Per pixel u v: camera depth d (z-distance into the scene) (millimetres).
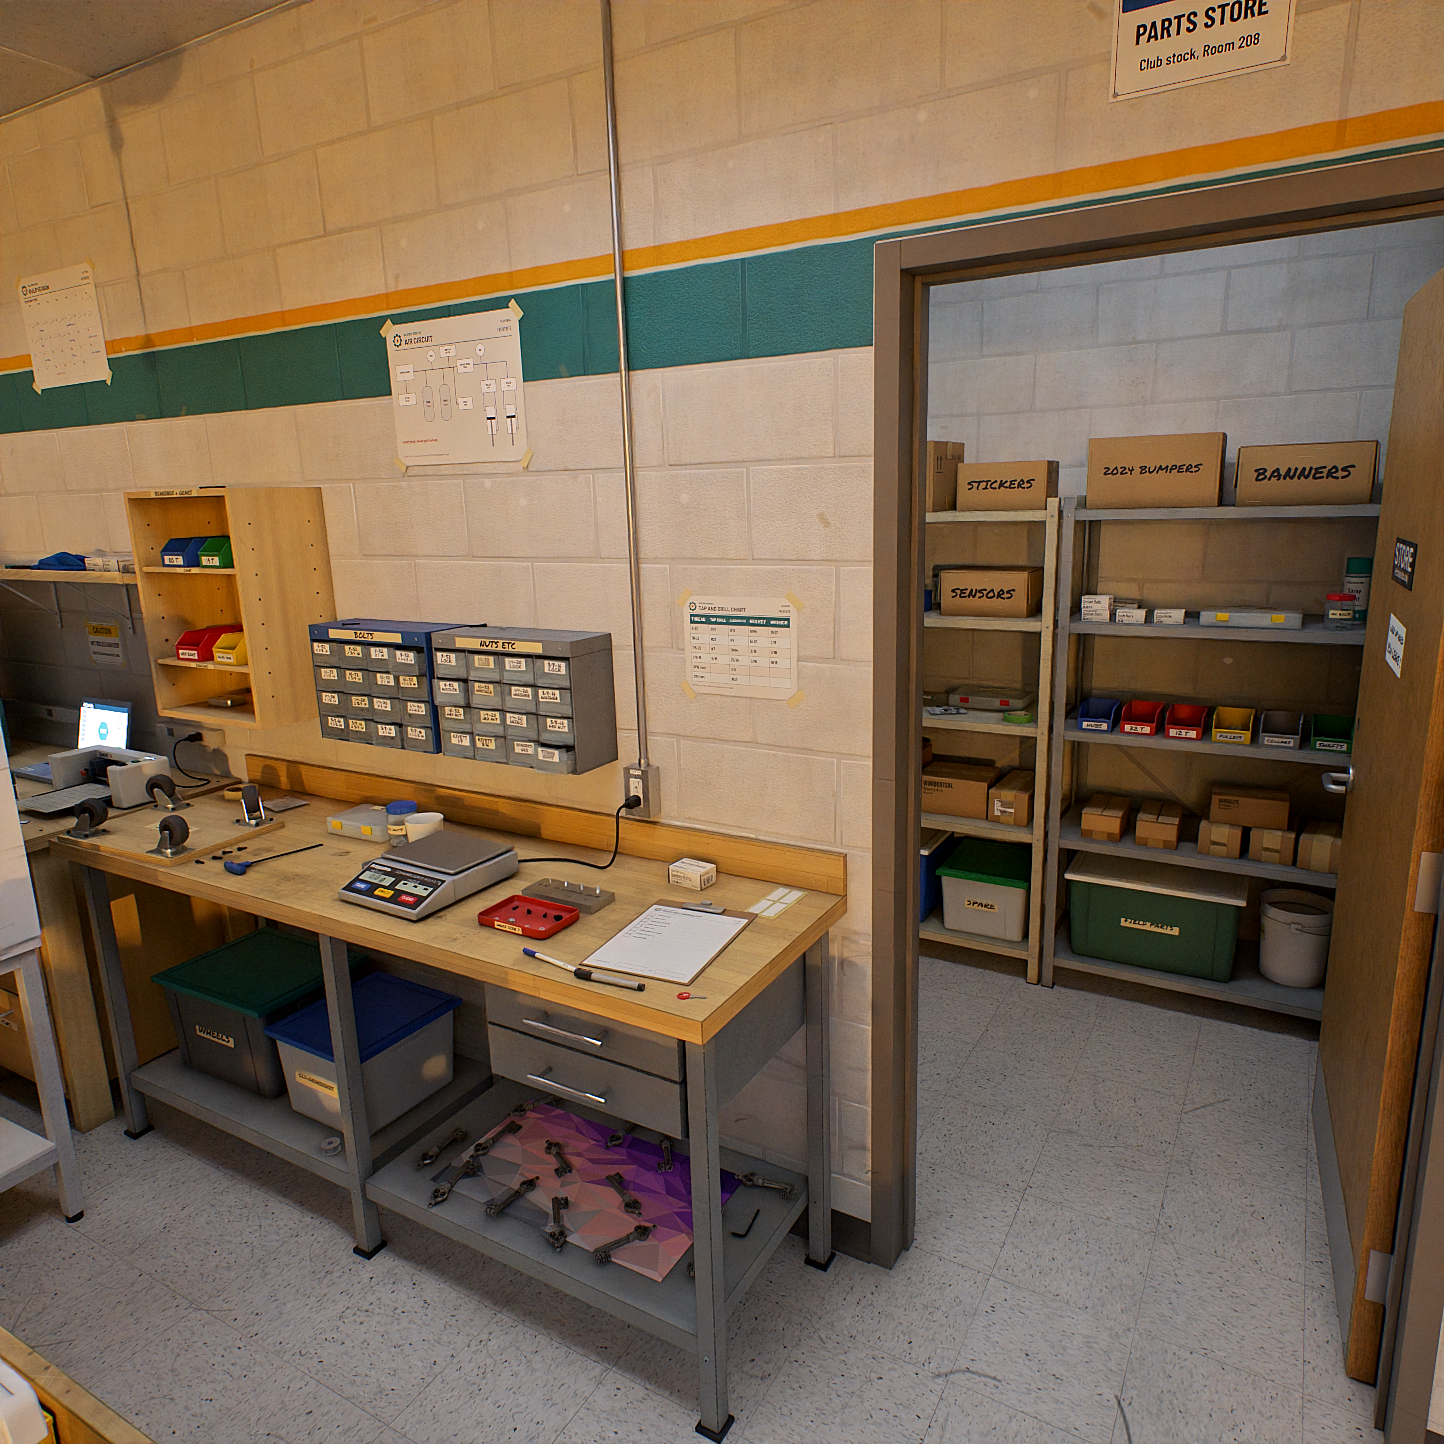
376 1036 2492
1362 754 2366
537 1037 1903
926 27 1698
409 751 2738
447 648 2367
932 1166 2611
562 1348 2090
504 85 2142
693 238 1994
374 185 2381
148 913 2995
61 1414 872
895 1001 2133
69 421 3225
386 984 2758
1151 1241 2338
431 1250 2372
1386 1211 1873
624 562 2245
